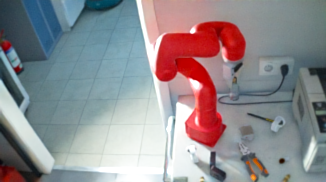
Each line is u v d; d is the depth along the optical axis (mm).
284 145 1156
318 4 1058
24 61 3422
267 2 1085
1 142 2010
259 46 1233
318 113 964
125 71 3010
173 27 1213
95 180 2151
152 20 1186
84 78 3027
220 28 977
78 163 2281
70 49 3461
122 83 2886
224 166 1134
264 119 1257
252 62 1297
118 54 3238
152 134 2392
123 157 2269
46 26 3332
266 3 1089
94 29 3706
